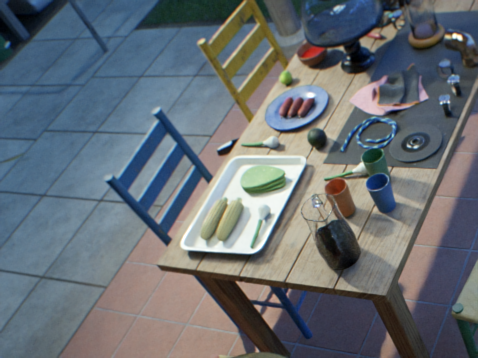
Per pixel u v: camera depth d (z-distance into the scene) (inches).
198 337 117.66
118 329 124.31
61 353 124.99
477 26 97.38
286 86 101.98
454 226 116.59
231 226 84.62
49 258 142.88
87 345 124.05
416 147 84.80
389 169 84.42
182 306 123.32
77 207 151.21
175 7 198.24
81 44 200.83
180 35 186.81
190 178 102.99
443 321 105.50
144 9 203.29
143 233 139.26
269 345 103.49
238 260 82.13
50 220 151.10
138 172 94.32
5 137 179.70
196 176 104.20
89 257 139.36
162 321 122.41
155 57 183.22
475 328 89.28
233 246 83.71
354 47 96.91
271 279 78.68
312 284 76.43
